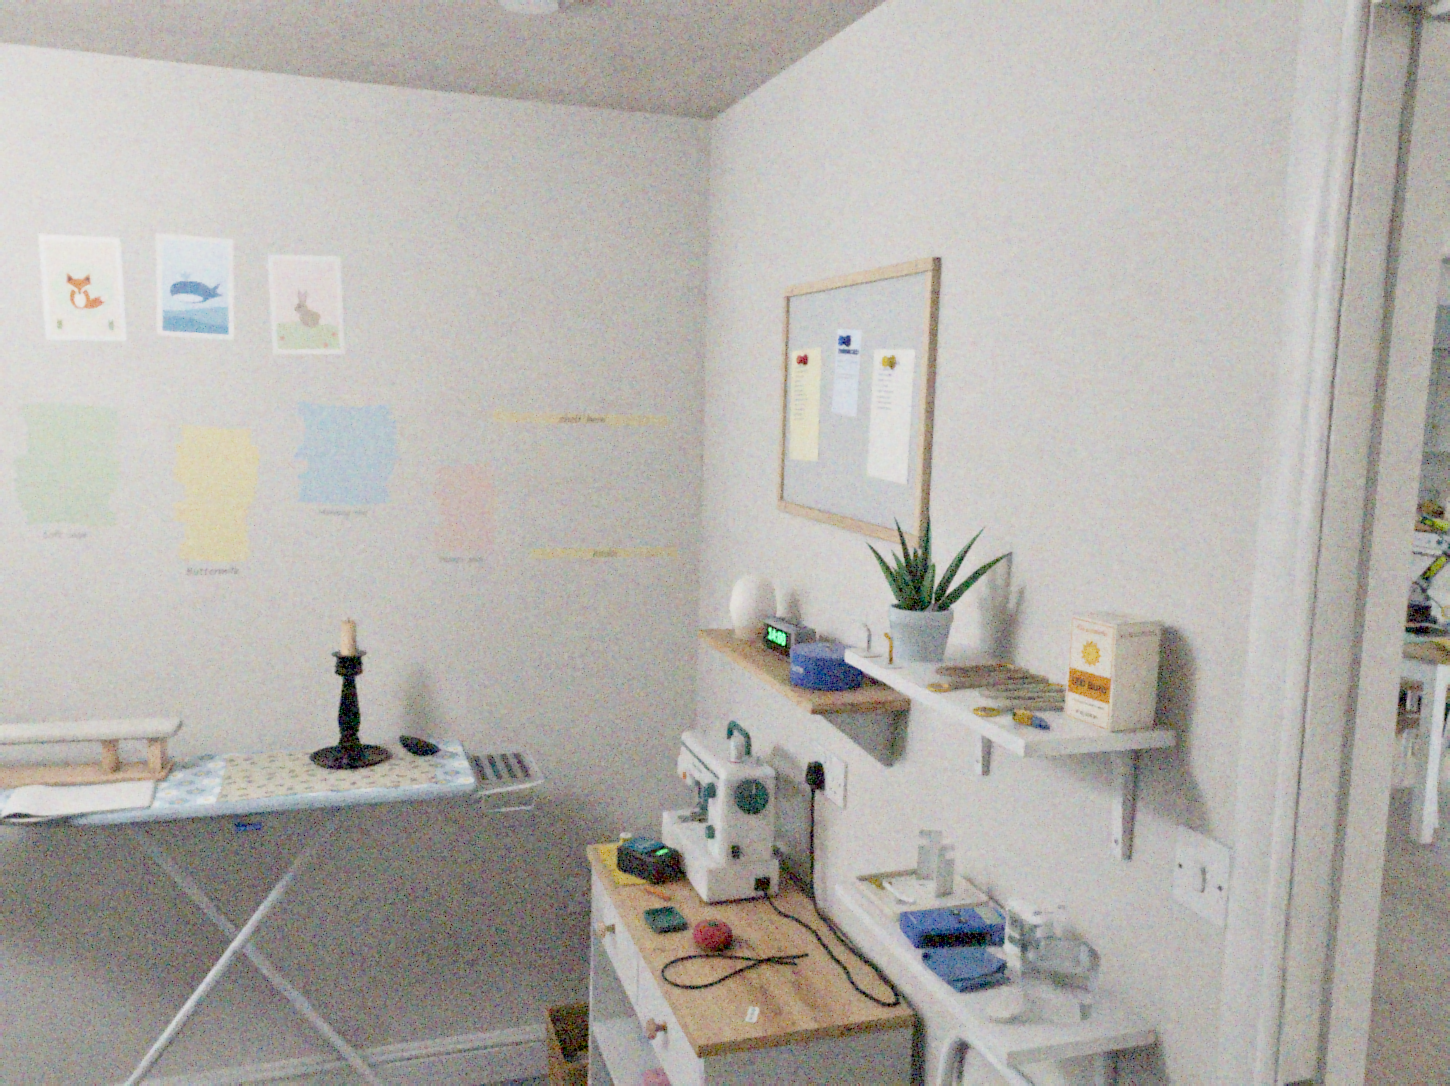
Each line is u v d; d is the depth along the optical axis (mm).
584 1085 2705
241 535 2649
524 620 2868
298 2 2080
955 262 1765
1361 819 1156
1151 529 1351
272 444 2647
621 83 2551
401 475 2740
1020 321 1601
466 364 2755
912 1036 1921
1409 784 4923
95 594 2574
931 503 1841
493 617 2844
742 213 2661
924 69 1851
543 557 2864
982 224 1692
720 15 2075
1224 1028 1229
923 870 1726
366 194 2646
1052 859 1543
